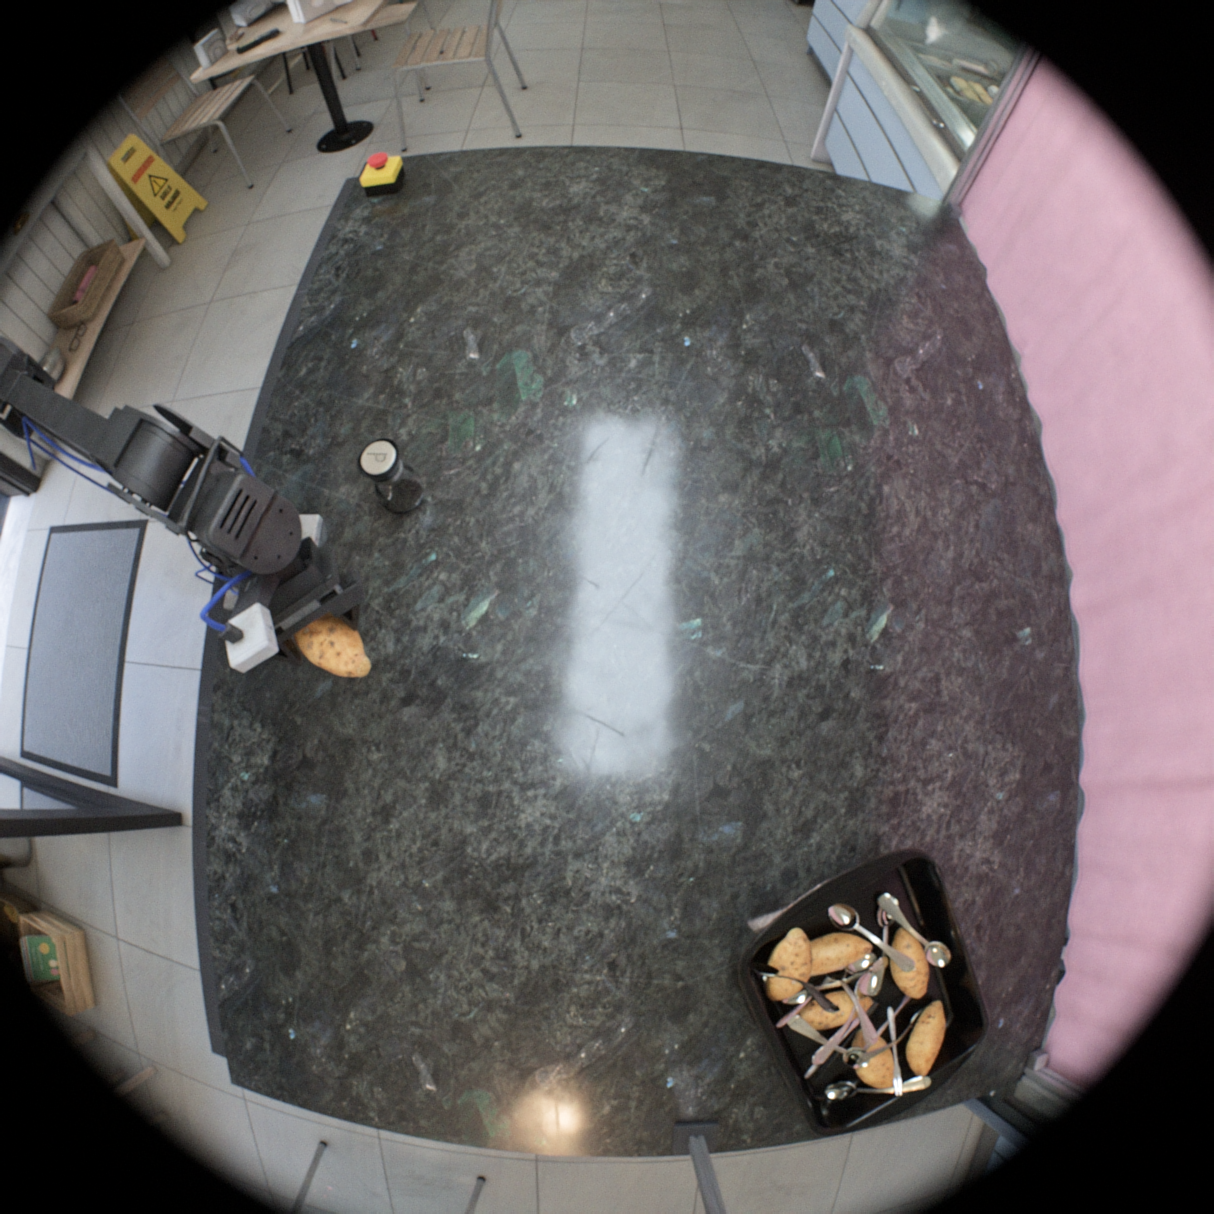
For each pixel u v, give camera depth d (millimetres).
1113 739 656
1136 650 624
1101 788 664
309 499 816
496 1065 626
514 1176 1120
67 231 1441
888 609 781
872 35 1280
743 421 848
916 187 1307
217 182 2036
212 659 759
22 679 1446
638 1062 629
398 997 648
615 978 662
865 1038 571
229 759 722
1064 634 773
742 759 733
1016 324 884
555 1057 631
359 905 680
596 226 948
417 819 711
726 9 2498
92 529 1580
